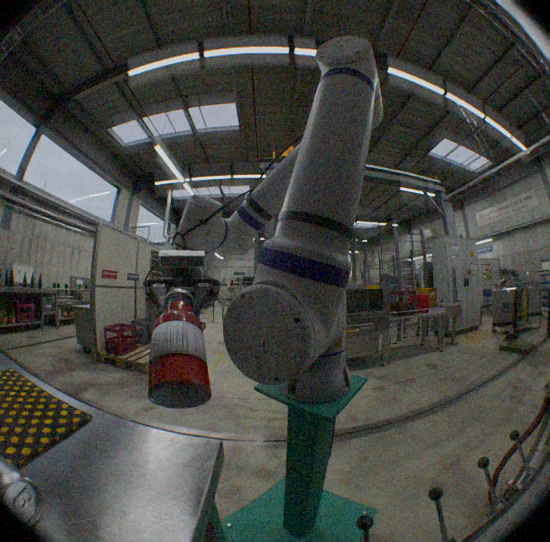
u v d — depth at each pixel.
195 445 0.191
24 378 0.170
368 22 1.605
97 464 0.103
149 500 0.086
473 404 0.894
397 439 0.867
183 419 1.193
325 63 0.282
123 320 2.550
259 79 3.255
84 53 1.422
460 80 2.051
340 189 0.277
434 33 1.314
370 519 0.145
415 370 1.869
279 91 3.584
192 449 0.182
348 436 1.018
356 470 0.693
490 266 4.905
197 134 4.920
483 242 5.787
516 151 3.038
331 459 0.820
